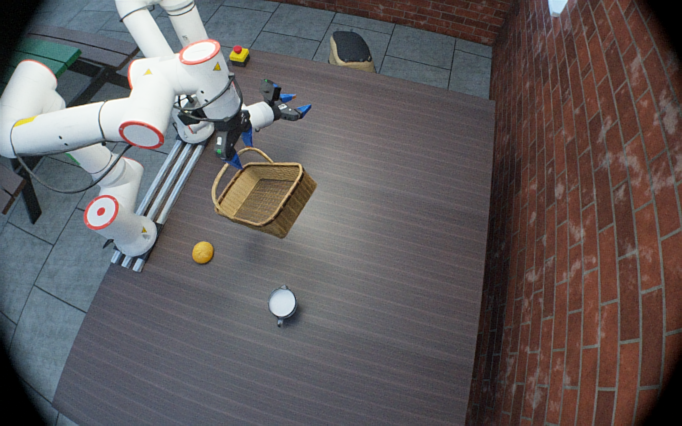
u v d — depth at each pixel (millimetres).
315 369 961
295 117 1068
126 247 1024
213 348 978
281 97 1123
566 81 1323
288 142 1317
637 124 820
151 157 2320
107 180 924
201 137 1264
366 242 1139
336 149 1307
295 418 901
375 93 1442
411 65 2778
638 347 635
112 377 924
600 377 727
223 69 594
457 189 1239
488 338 1482
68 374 915
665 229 648
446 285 1079
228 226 1154
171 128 2437
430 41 2928
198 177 1238
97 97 2585
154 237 1092
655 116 745
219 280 1070
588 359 795
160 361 954
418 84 1473
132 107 525
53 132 537
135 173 1014
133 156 2322
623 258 773
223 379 940
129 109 525
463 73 2757
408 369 966
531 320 1156
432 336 1009
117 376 926
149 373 937
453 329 1019
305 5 3112
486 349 1467
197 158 1266
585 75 1167
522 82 1899
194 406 904
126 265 1062
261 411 906
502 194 1813
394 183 1244
